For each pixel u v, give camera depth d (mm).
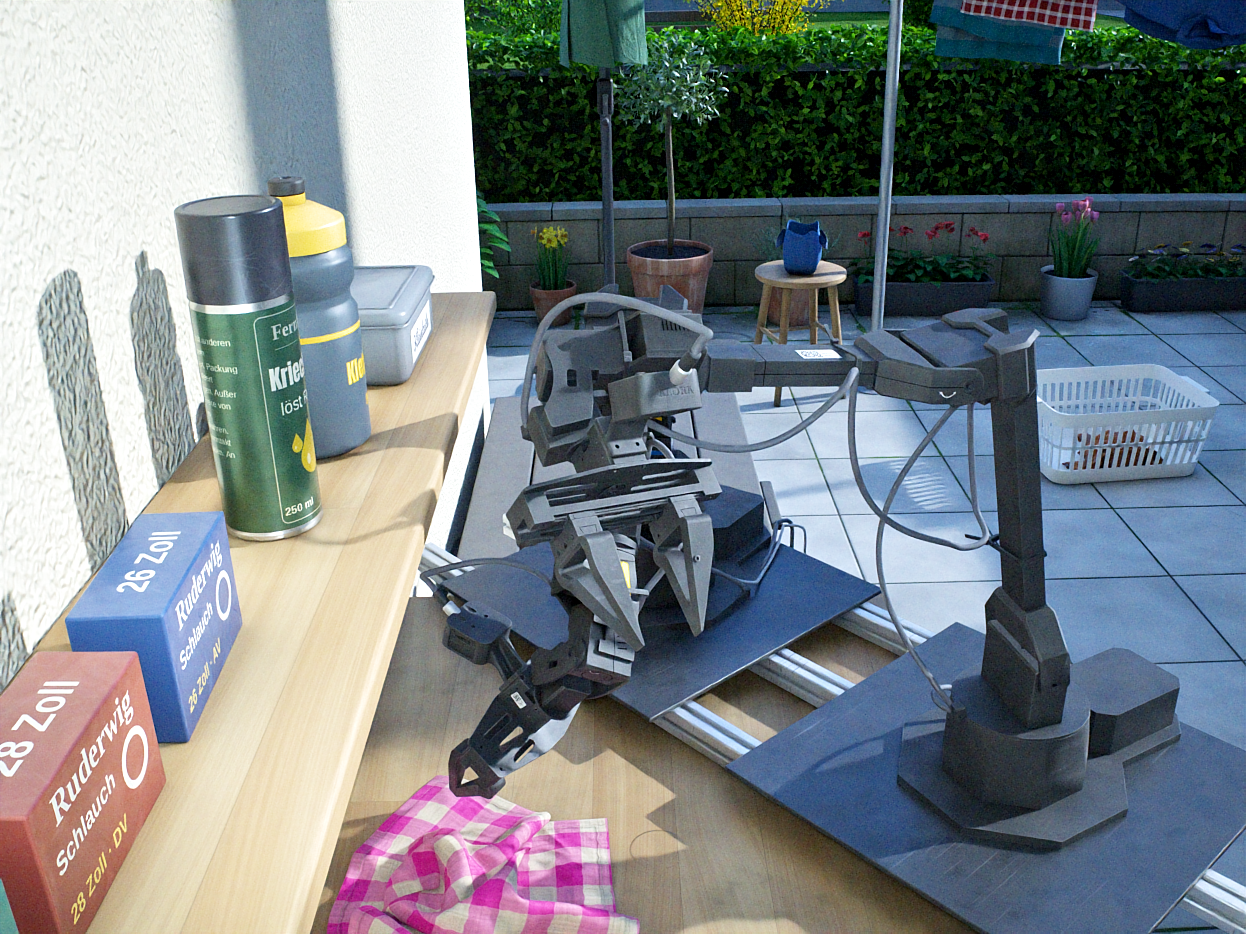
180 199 816
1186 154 5339
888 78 3915
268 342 651
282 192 747
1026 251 5301
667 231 5246
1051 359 4642
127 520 718
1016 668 1051
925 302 5156
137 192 741
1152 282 5116
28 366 598
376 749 1224
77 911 411
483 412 2623
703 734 1195
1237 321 5061
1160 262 5234
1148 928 932
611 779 1175
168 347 790
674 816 1123
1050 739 1029
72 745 413
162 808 480
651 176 5348
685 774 1180
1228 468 3683
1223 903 964
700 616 794
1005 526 1012
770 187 5441
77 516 650
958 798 1069
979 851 1018
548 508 772
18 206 589
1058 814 1045
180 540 555
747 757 1144
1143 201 5204
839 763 1133
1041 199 5232
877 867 1010
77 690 443
